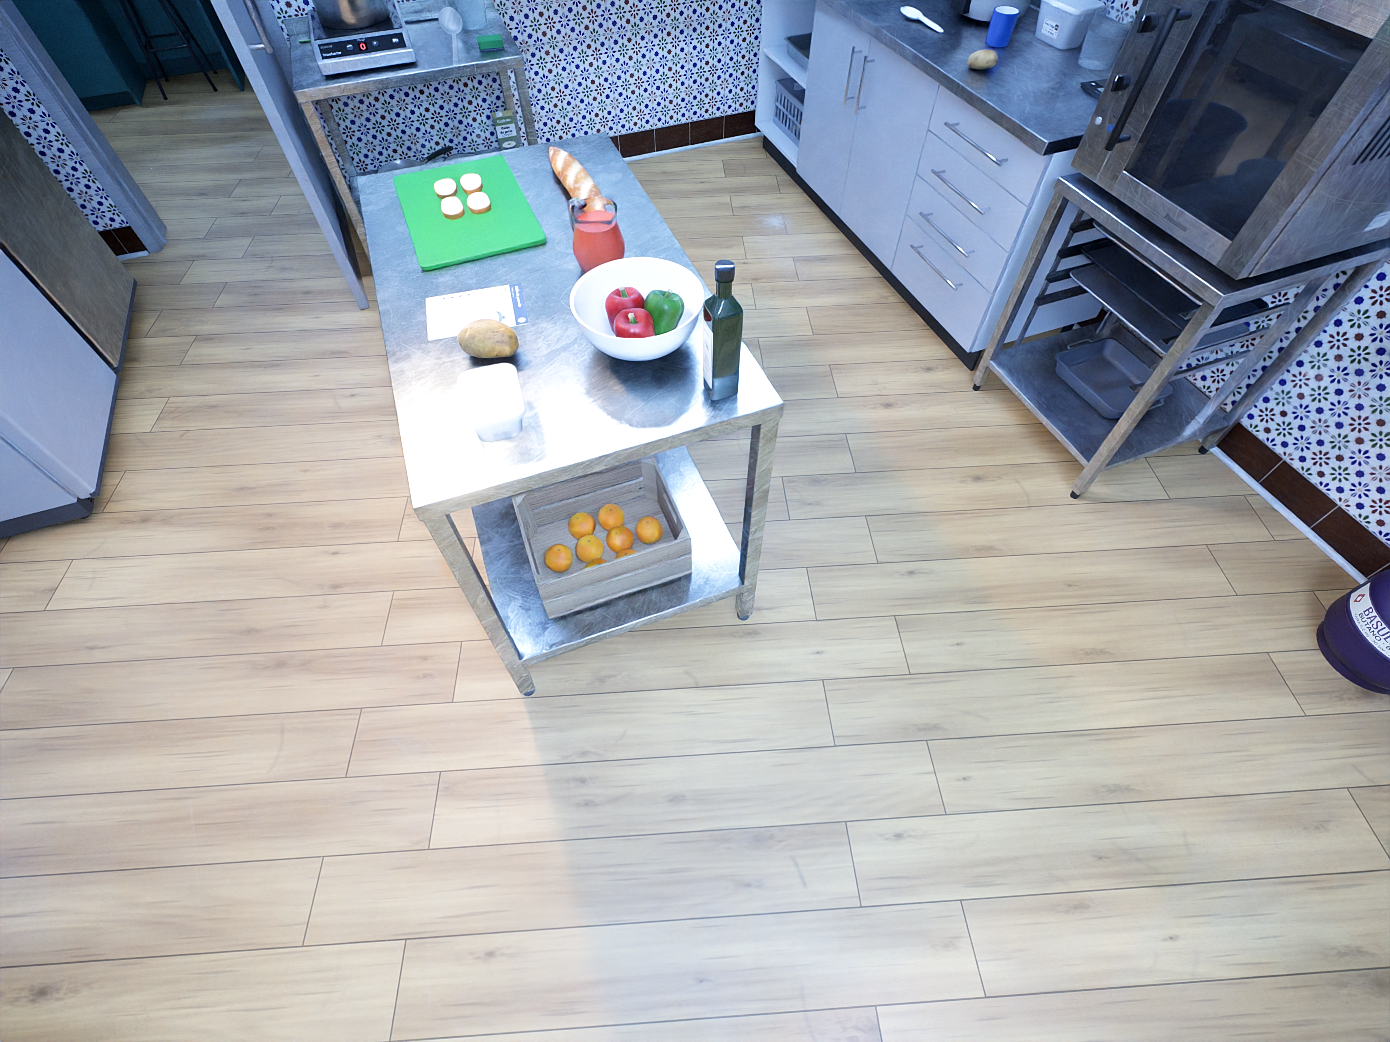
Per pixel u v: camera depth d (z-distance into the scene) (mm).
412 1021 1439
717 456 2374
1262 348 1982
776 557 2123
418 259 1553
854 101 2693
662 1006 1450
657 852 1628
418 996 1465
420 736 1800
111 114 4025
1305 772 1721
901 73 2390
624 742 1785
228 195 3458
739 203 3360
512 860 1621
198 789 1726
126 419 2514
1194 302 1917
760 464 1412
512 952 1511
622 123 3472
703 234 3200
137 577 2104
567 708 1841
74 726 1826
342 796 1712
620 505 1963
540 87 3213
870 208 2805
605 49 3188
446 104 3128
